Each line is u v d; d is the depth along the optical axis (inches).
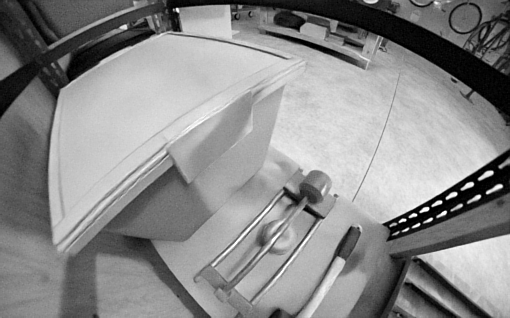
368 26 6.19
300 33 53.78
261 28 62.66
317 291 10.44
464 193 6.28
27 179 4.60
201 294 11.20
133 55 12.66
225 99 6.45
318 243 13.75
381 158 25.04
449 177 21.93
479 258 12.02
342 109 32.55
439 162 24.23
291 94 35.14
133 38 19.17
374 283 14.21
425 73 57.88
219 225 14.93
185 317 9.61
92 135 6.05
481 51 34.40
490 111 45.60
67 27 11.21
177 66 9.53
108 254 8.20
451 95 46.78
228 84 7.76
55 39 17.78
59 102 8.61
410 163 24.29
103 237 9.03
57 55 8.93
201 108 6.15
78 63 16.81
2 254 1.97
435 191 20.51
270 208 15.47
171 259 12.82
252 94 7.47
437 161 24.40
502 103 2.98
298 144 26.77
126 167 4.78
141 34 19.83
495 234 4.74
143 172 5.01
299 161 24.85
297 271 12.39
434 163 24.12
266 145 15.17
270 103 10.56
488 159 24.33
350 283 11.28
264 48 10.48
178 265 12.56
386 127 29.78
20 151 4.71
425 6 69.46
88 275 5.26
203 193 10.87
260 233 14.51
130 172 4.72
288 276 12.18
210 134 6.48
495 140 29.83
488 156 25.02
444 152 25.88
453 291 8.91
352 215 15.10
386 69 50.37
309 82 38.66
